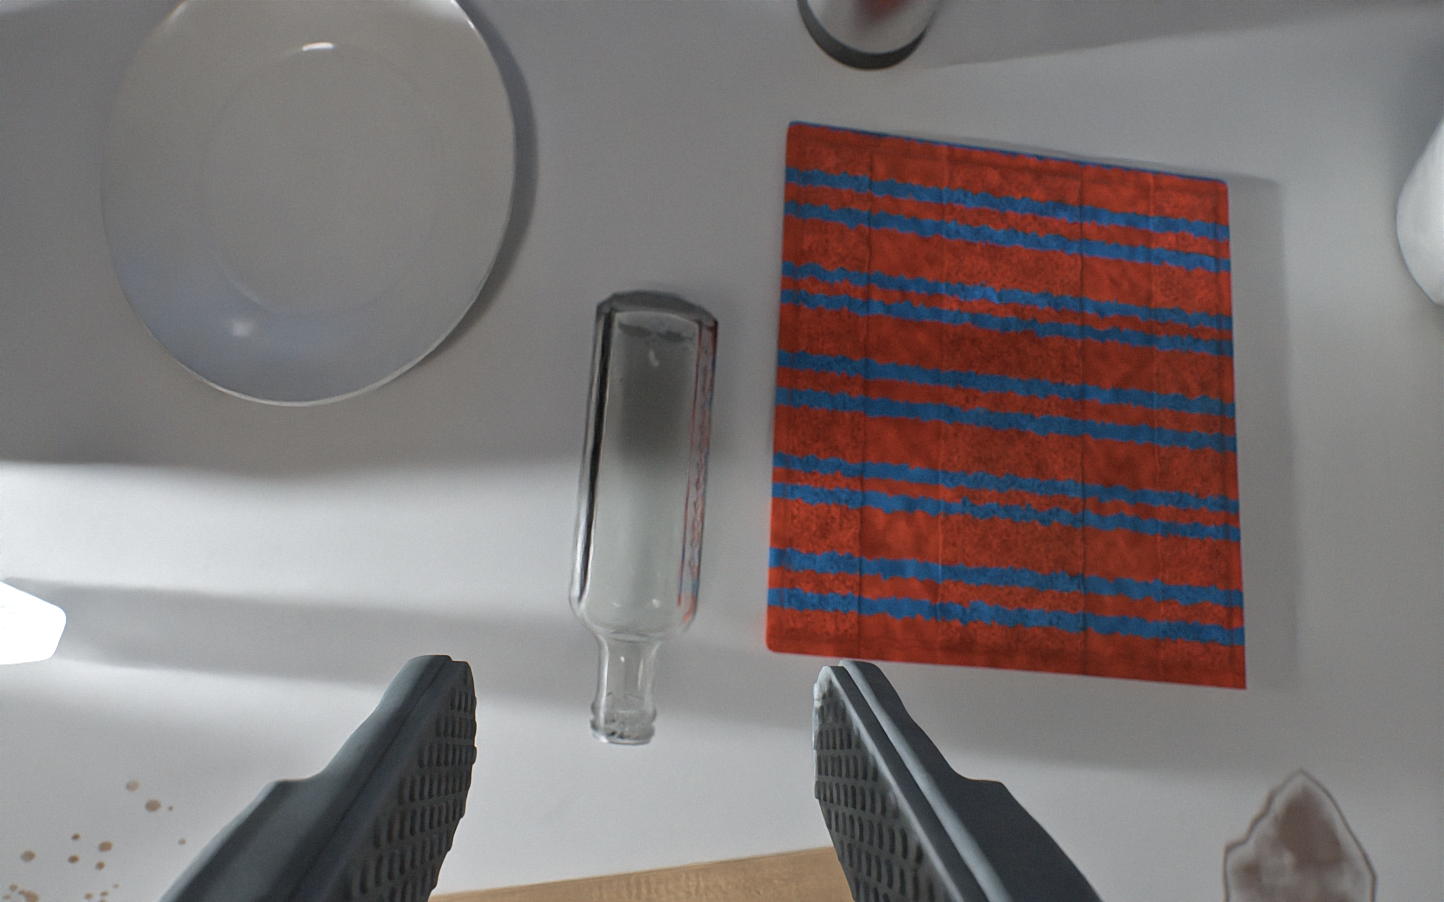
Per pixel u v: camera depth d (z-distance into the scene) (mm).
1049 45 392
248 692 325
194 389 342
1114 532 353
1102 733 343
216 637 327
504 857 321
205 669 325
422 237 353
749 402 356
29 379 338
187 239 341
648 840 326
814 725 139
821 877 324
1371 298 382
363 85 362
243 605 330
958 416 356
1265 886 338
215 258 343
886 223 368
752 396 356
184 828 316
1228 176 387
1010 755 339
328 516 337
